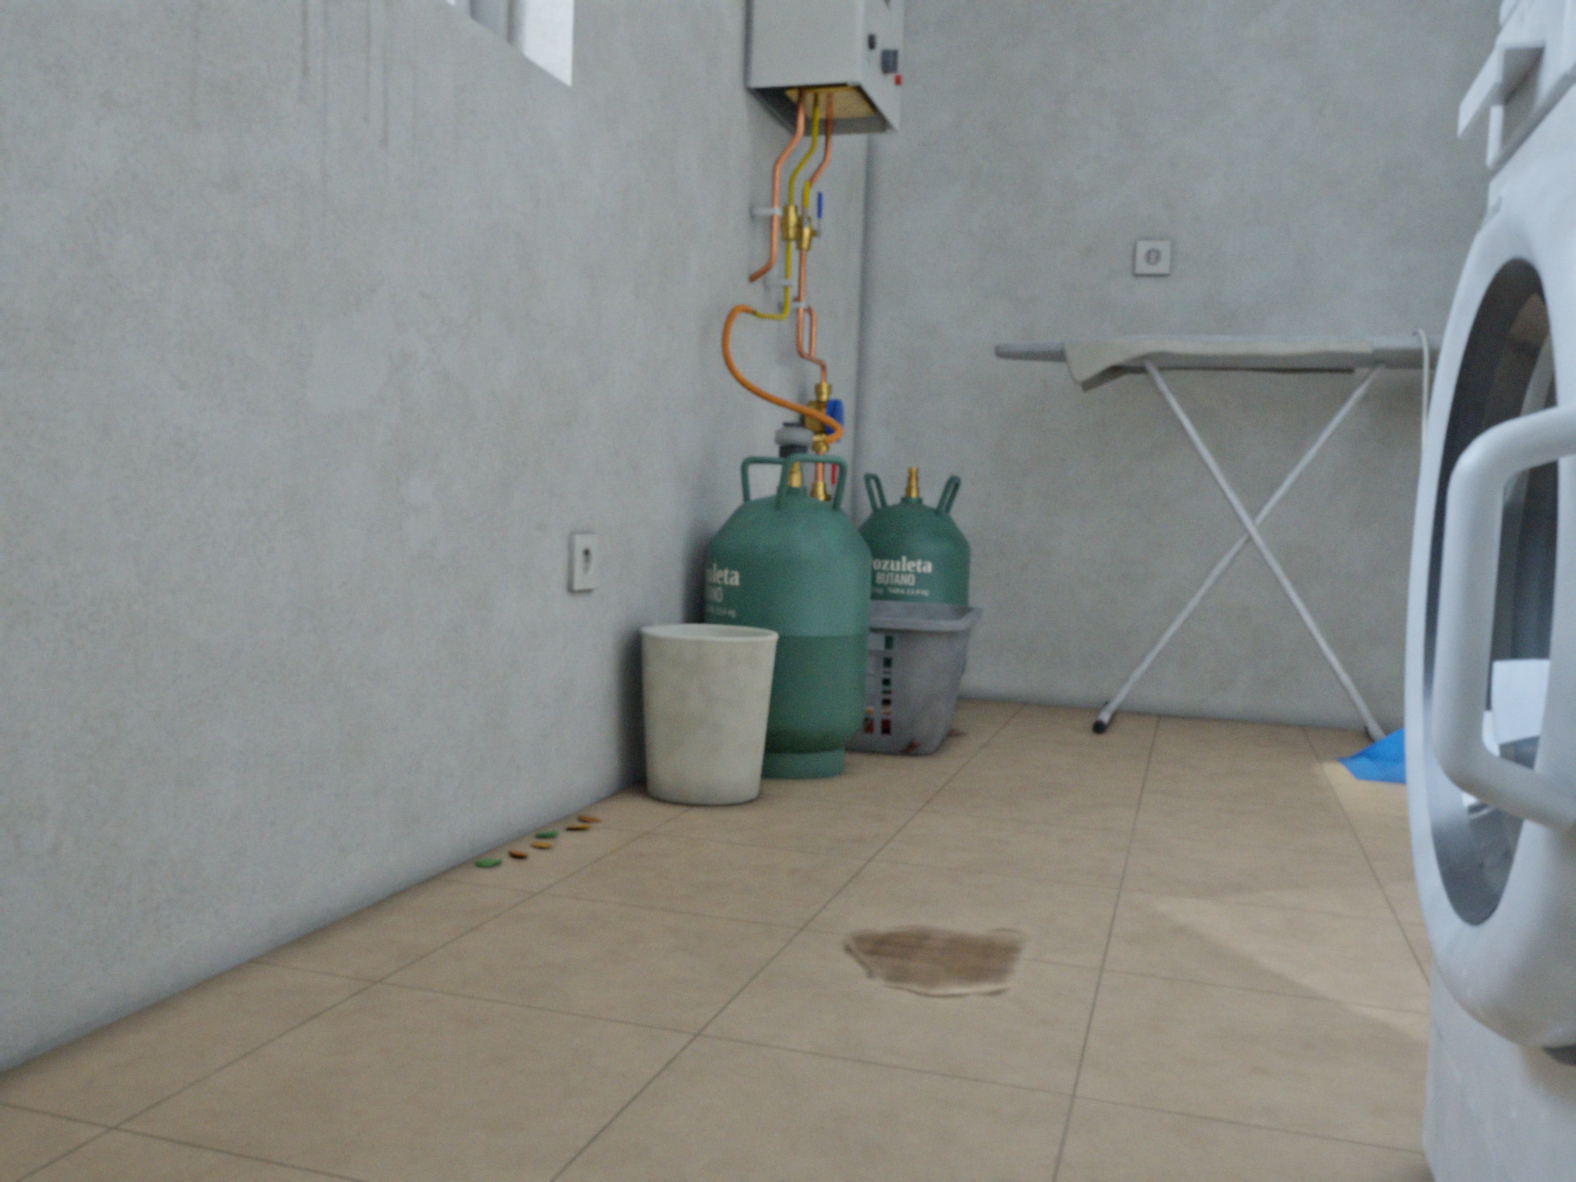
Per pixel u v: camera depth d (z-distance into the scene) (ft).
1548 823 1.695
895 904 5.332
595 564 6.678
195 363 4.018
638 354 7.115
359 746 4.928
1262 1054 3.964
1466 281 2.499
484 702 5.781
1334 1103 3.645
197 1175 3.021
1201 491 10.789
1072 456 11.074
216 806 4.219
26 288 3.432
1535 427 1.659
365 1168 3.083
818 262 10.216
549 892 5.304
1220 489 9.949
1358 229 10.346
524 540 6.037
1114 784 7.952
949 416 11.357
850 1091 3.597
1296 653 10.642
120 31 3.673
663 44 7.188
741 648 6.858
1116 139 10.839
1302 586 10.602
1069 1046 3.965
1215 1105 3.602
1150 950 4.888
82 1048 3.671
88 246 3.613
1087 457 11.039
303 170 4.438
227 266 4.124
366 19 4.713
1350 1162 3.308
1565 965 1.813
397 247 4.971
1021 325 11.140
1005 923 5.142
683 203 7.586
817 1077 3.677
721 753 6.902
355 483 4.811
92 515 3.680
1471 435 2.699
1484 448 1.673
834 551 7.590
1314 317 10.472
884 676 8.525
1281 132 10.472
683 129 7.522
